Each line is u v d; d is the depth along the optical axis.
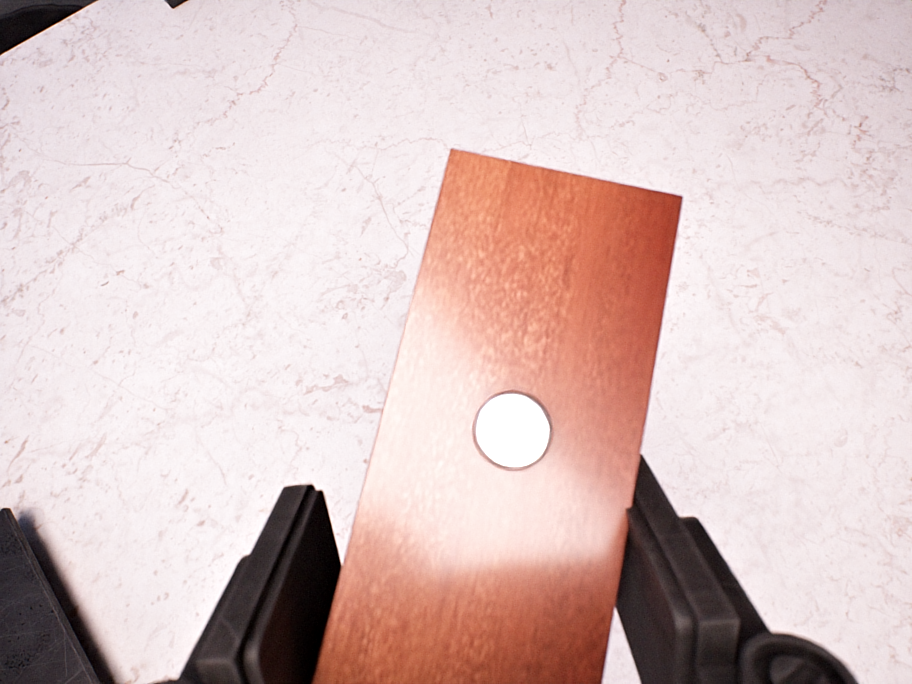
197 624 0.372
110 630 0.373
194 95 0.527
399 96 0.517
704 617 0.066
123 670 0.364
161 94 0.529
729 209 0.462
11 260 0.473
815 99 0.497
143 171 0.499
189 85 0.531
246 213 0.480
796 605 0.361
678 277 0.443
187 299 0.454
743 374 0.415
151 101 0.527
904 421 0.398
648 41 0.527
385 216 0.473
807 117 0.490
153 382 0.431
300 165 0.495
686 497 0.387
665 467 0.394
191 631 0.370
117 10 0.569
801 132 0.485
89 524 0.397
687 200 0.467
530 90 0.513
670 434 0.402
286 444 0.410
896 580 0.364
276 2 0.564
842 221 0.454
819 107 0.493
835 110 0.492
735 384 0.412
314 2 0.562
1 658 0.346
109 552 0.390
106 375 0.435
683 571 0.073
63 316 0.453
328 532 0.105
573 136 0.494
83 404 0.427
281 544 0.087
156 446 0.414
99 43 0.555
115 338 0.445
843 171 0.470
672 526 0.081
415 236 0.466
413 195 0.479
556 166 0.484
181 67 0.539
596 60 0.522
